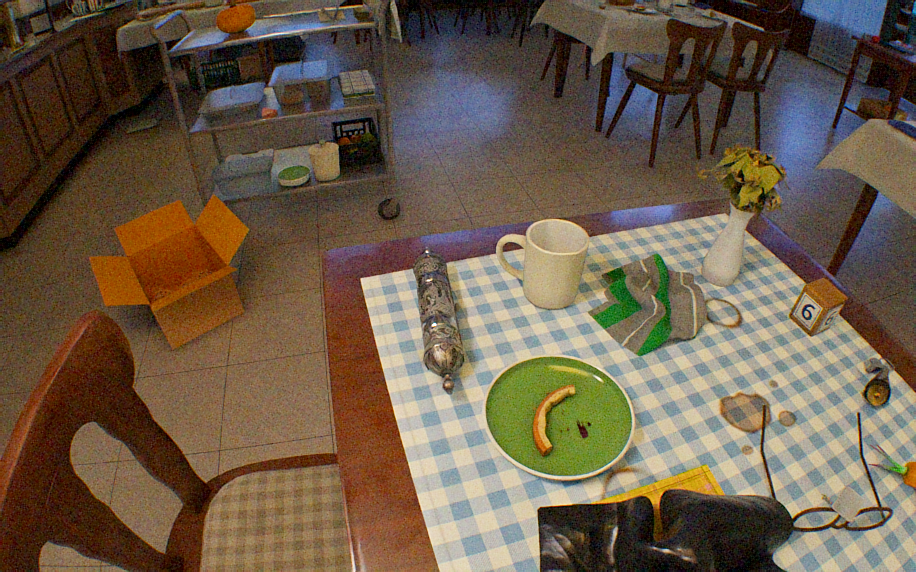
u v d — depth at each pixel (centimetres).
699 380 54.9
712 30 217.0
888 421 47.4
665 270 67.3
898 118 297.2
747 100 371.1
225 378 149.6
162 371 150.9
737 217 61.9
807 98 396.2
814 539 38.0
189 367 152.7
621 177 251.6
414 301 66.5
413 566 39.5
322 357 157.4
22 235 218.8
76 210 237.4
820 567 35.7
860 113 310.1
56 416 47.1
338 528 67.7
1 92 193.8
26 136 219.3
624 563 34.9
